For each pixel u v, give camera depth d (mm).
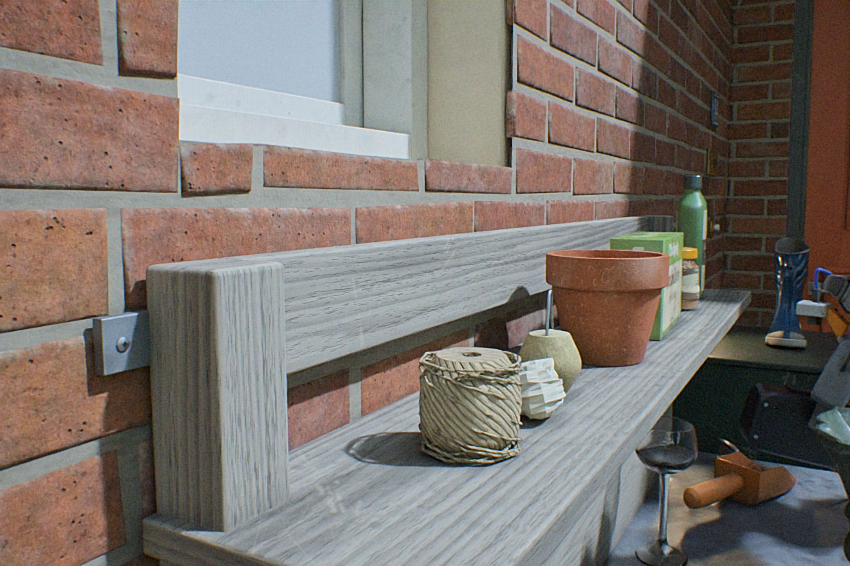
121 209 389
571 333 770
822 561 1004
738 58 2485
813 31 2444
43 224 349
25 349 345
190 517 394
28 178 340
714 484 1159
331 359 517
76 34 359
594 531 947
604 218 1200
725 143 2478
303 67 815
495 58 855
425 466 479
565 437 537
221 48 705
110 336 374
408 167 648
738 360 1567
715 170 2248
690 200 1233
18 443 341
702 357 858
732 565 997
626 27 1267
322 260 502
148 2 393
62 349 360
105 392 383
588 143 1106
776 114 2444
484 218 791
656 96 1507
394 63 875
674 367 756
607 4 1167
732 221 2545
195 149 429
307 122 699
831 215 2469
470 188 757
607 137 1195
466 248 698
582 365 766
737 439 1592
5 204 334
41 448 352
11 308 336
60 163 355
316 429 549
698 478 1310
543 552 390
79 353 368
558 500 425
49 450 356
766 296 2511
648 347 856
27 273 343
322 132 720
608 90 1185
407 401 632
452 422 477
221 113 601
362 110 904
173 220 418
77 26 360
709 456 1421
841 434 682
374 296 562
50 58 349
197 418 384
